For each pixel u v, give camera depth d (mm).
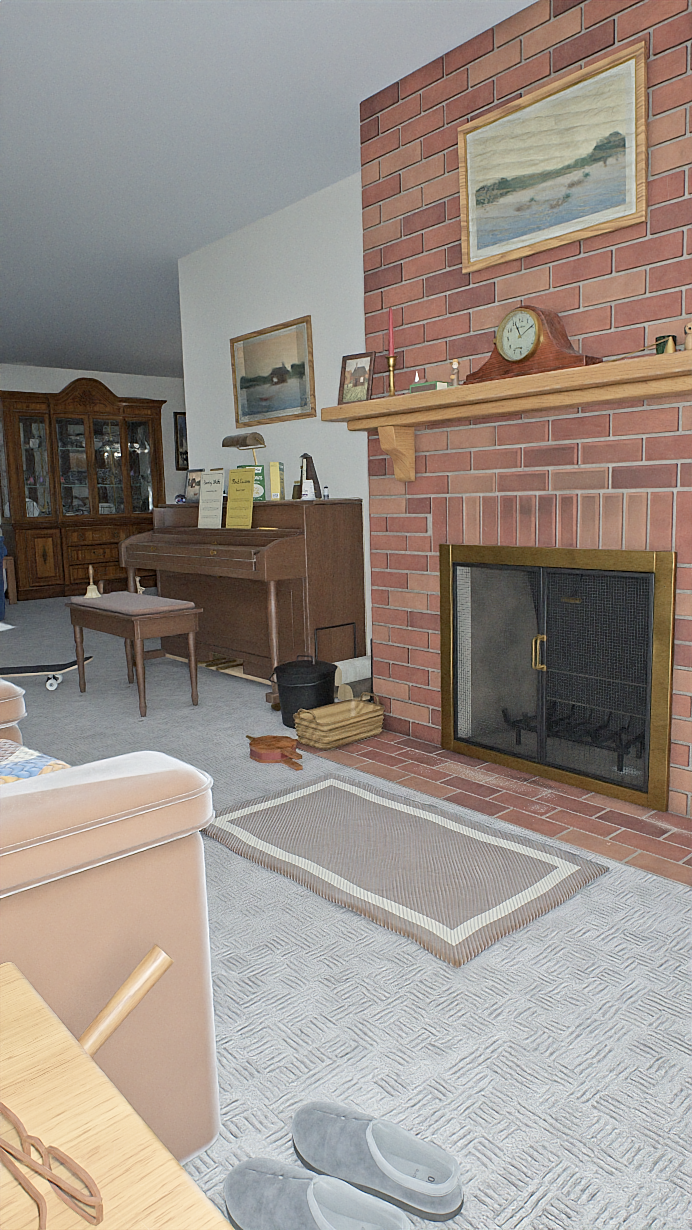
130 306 5987
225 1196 1062
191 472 4669
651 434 2271
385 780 2696
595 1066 1321
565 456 2482
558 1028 1419
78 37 2497
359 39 2560
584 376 2191
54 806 898
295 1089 1290
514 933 1734
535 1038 1395
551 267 2449
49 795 913
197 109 2993
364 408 2862
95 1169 472
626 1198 1067
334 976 1596
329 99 2948
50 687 4153
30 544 8147
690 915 1783
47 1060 568
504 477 2666
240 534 3970
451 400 2556
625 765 2433
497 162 2515
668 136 2124
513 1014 1462
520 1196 1077
